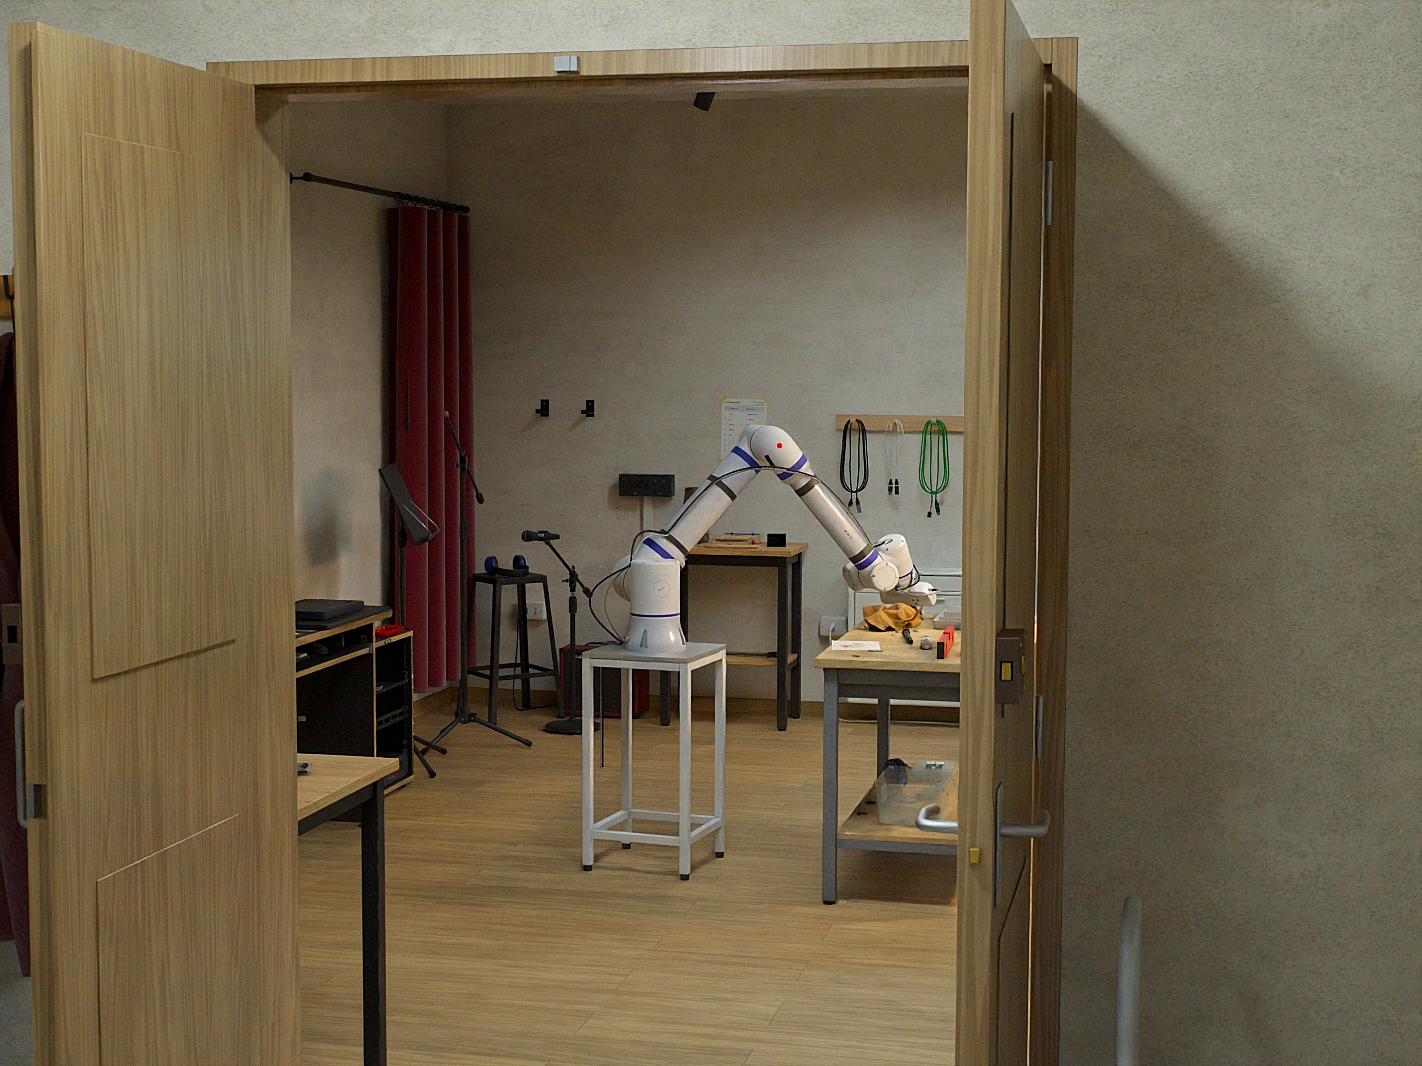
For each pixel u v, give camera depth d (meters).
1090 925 3.385
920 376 9.375
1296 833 3.301
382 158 9.020
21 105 2.913
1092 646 3.347
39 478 2.954
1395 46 3.172
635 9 3.426
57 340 2.947
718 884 6.531
